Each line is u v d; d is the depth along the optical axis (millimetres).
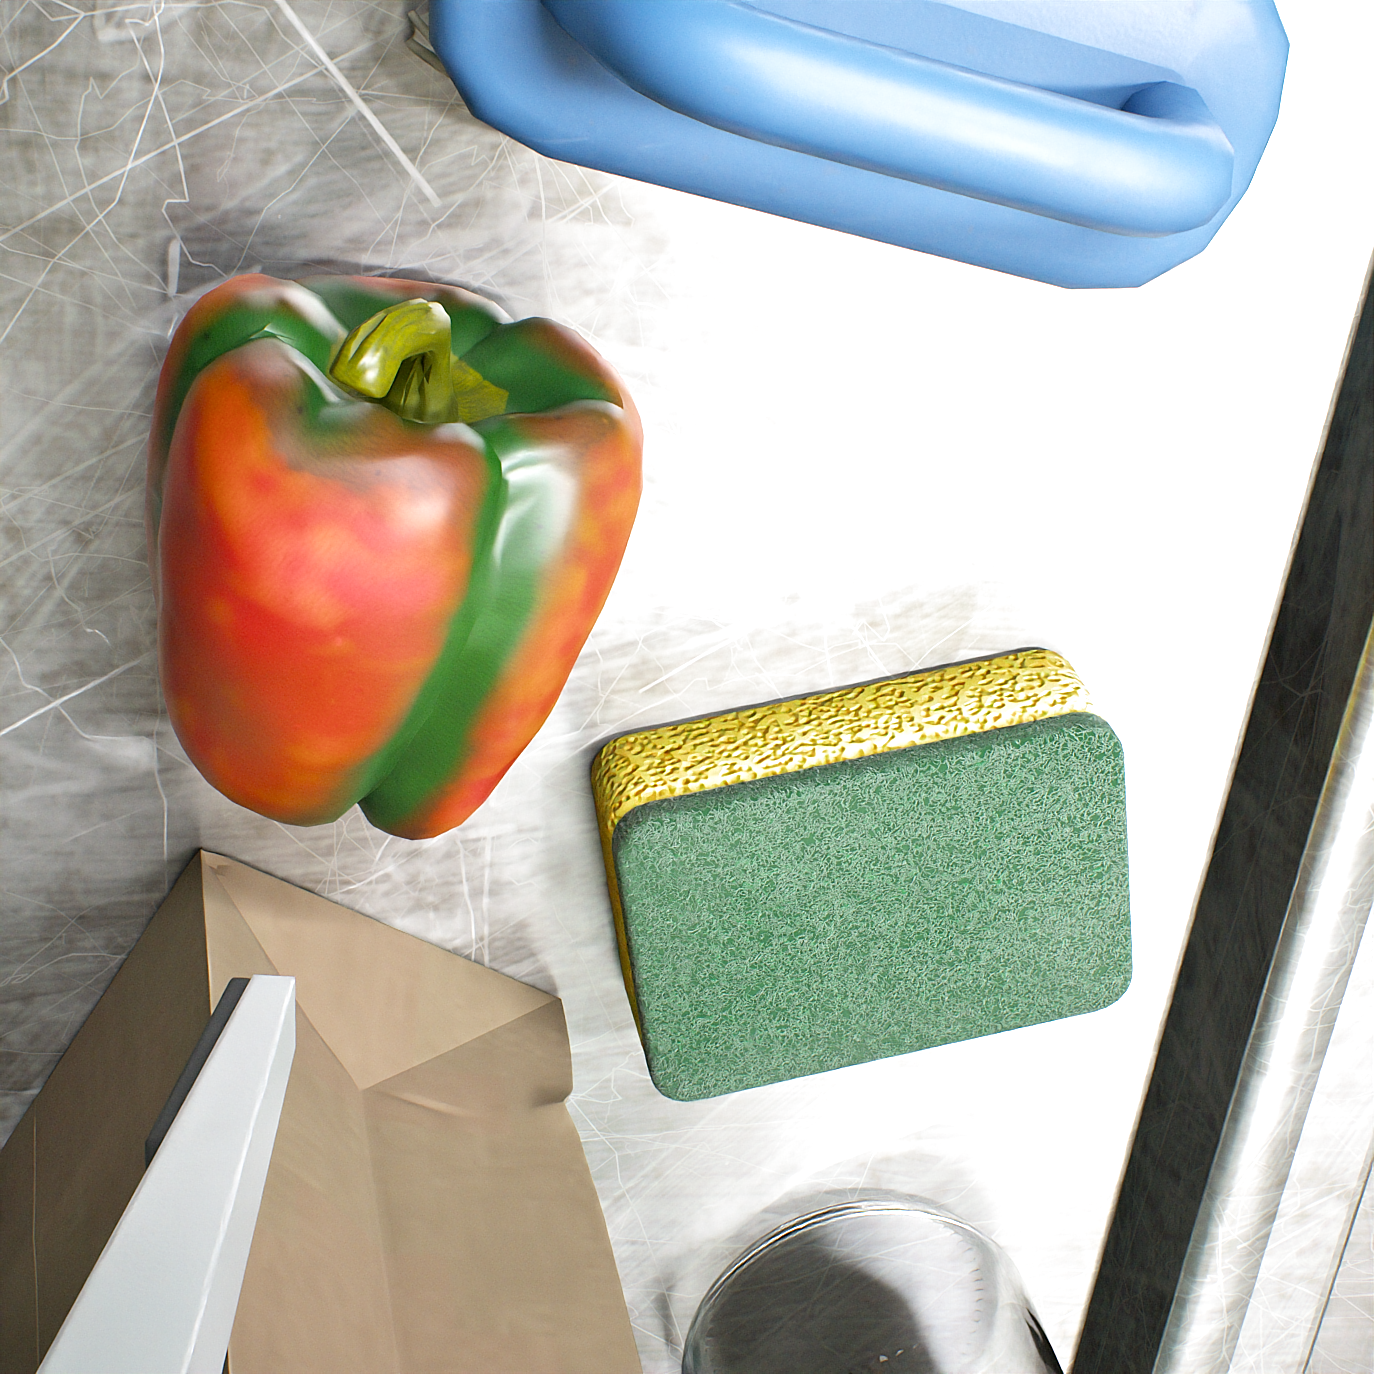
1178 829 531
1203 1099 587
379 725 405
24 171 421
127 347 438
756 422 468
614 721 493
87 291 432
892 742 480
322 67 422
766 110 360
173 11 413
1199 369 480
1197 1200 589
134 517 454
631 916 477
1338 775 533
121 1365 169
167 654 412
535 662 409
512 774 494
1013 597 497
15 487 447
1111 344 474
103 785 479
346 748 406
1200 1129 589
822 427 471
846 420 471
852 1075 547
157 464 413
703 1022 491
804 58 359
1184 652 510
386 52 422
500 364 418
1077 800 483
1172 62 411
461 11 388
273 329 401
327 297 418
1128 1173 627
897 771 473
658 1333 572
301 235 435
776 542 481
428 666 400
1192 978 594
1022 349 471
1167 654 510
